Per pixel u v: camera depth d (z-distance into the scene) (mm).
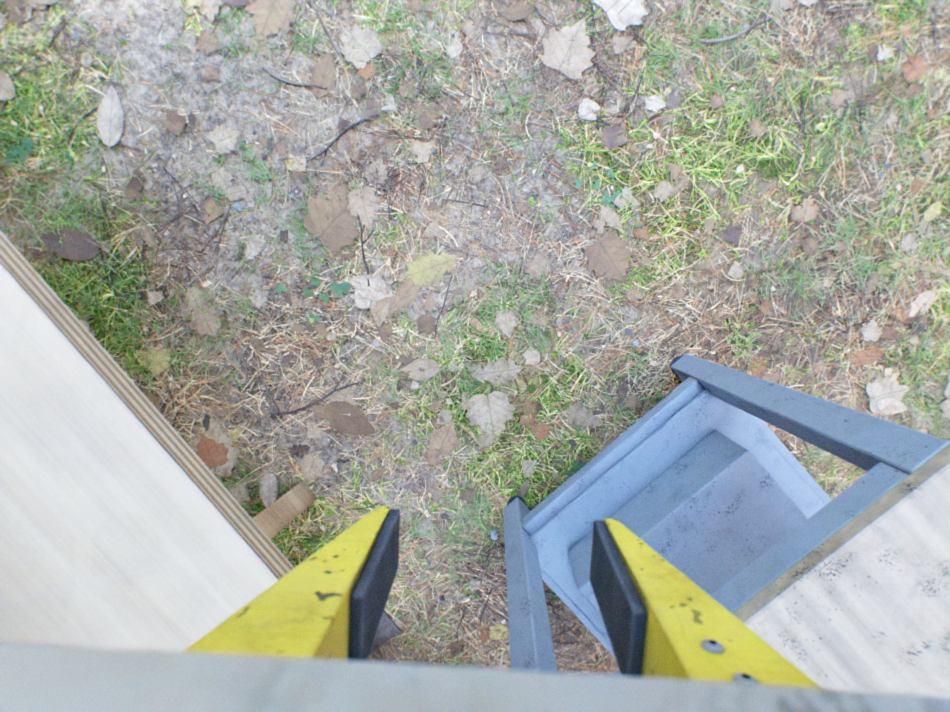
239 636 67
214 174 859
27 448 183
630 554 95
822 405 499
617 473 759
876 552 361
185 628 191
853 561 362
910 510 357
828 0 819
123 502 185
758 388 609
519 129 846
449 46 830
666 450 754
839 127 840
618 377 896
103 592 189
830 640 369
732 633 73
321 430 911
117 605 190
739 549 665
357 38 831
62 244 876
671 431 750
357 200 861
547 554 775
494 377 895
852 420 454
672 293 875
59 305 185
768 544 664
